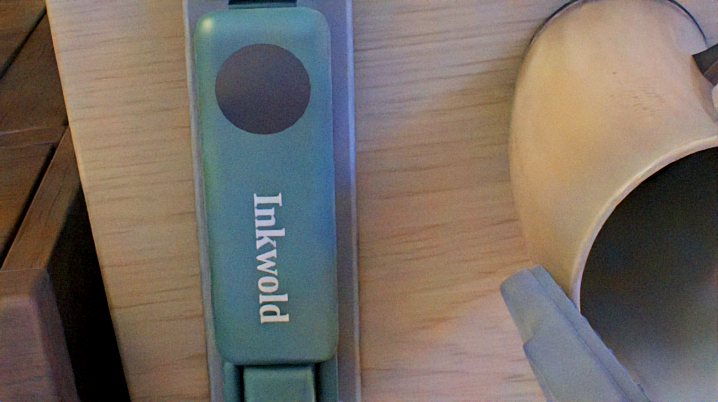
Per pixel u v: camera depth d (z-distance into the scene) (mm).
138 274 481
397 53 456
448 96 462
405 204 475
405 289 486
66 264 500
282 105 405
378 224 477
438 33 454
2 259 486
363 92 461
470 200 475
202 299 477
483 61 458
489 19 453
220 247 422
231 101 405
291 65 401
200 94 408
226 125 408
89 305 528
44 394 435
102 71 456
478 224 478
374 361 496
